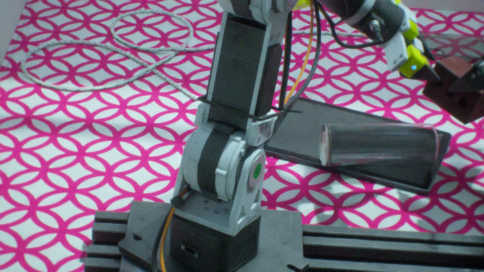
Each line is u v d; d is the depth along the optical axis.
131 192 1.511
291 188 1.541
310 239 1.385
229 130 1.240
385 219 1.496
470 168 1.608
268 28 1.201
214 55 1.236
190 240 1.282
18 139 1.598
